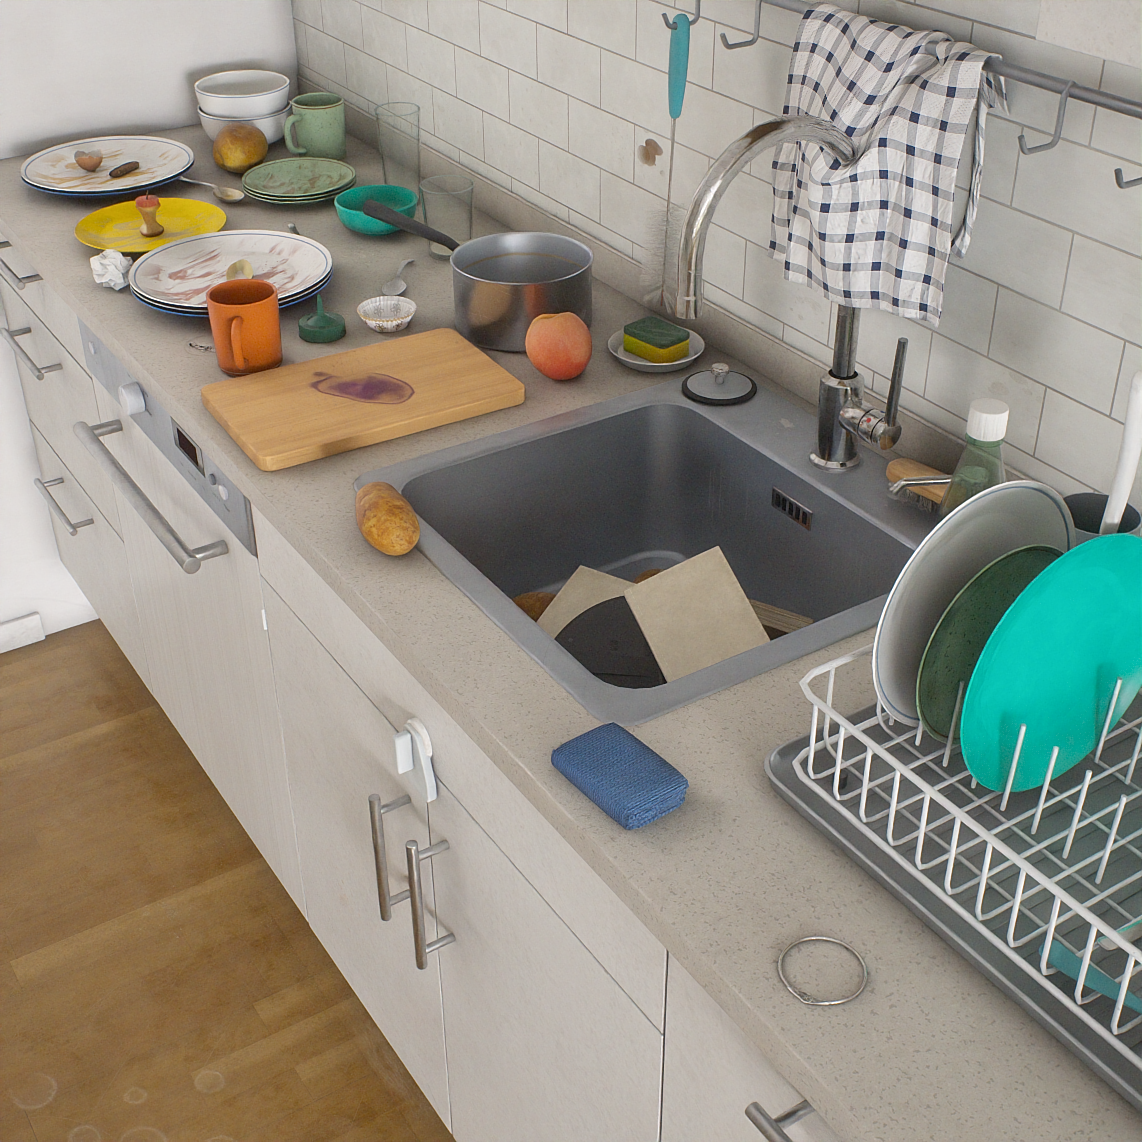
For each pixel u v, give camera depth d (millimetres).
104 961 2243
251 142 2372
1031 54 1338
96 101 2526
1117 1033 963
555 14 1949
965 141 1432
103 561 2531
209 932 2290
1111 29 882
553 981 1384
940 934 1054
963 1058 978
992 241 1441
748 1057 1104
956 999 1018
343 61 2521
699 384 1761
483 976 1543
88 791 2556
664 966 1178
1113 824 1046
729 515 1726
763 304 1766
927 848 1131
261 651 1878
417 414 1687
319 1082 2061
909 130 1394
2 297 2580
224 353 1791
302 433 1651
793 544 1641
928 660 1129
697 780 1203
